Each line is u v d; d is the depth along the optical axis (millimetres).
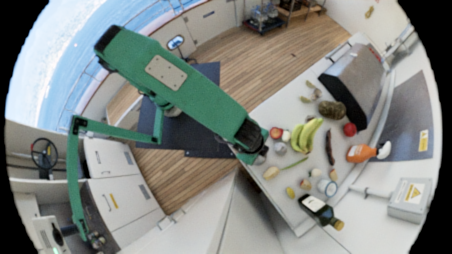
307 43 1589
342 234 240
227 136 224
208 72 697
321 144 521
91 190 695
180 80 177
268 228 497
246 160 339
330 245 242
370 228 149
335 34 1546
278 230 563
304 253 299
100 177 881
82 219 147
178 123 669
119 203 916
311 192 492
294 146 511
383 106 455
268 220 658
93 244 462
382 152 245
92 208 626
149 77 160
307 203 411
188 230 251
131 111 1376
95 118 1433
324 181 459
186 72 179
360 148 391
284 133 524
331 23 1605
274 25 1560
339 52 574
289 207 497
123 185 1121
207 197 628
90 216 614
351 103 440
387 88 453
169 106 590
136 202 1134
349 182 416
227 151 1486
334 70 474
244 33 1770
